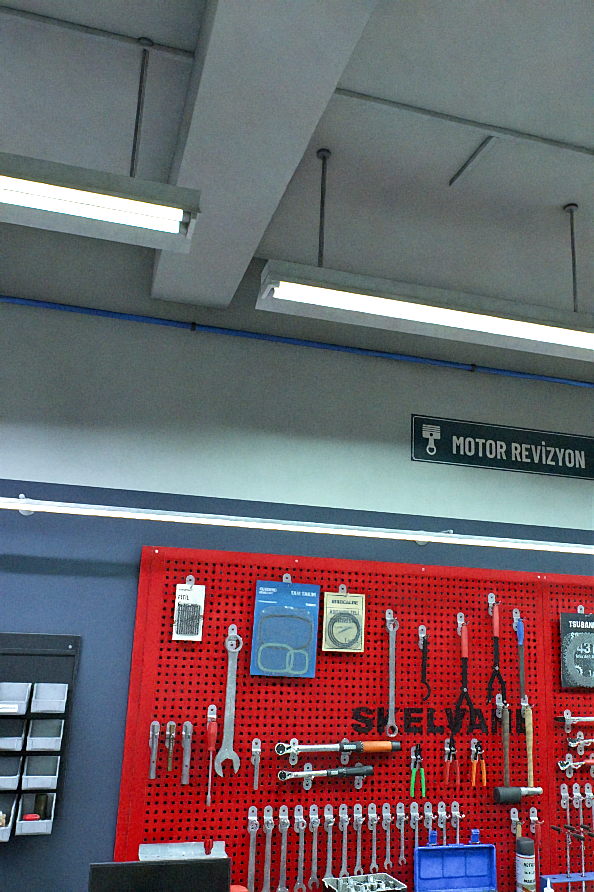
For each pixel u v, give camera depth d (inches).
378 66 76.87
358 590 110.76
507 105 81.75
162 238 74.80
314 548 111.64
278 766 103.65
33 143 92.25
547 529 123.56
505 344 97.57
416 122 85.19
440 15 70.09
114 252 112.46
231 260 99.25
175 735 99.43
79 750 97.06
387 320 92.70
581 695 117.47
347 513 114.26
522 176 94.45
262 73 64.87
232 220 89.20
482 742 111.27
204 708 102.49
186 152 76.46
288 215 106.08
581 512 126.10
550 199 99.21
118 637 101.27
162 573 103.32
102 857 95.24
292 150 75.35
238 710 102.37
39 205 69.62
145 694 99.44
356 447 116.97
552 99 80.51
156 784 97.53
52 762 95.05
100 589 101.91
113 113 86.00
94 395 107.16
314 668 105.33
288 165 77.87
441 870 104.20
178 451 108.90
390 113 83.88
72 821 95.14
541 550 122.42
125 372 109.12
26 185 66.90
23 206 70.89
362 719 106.91
